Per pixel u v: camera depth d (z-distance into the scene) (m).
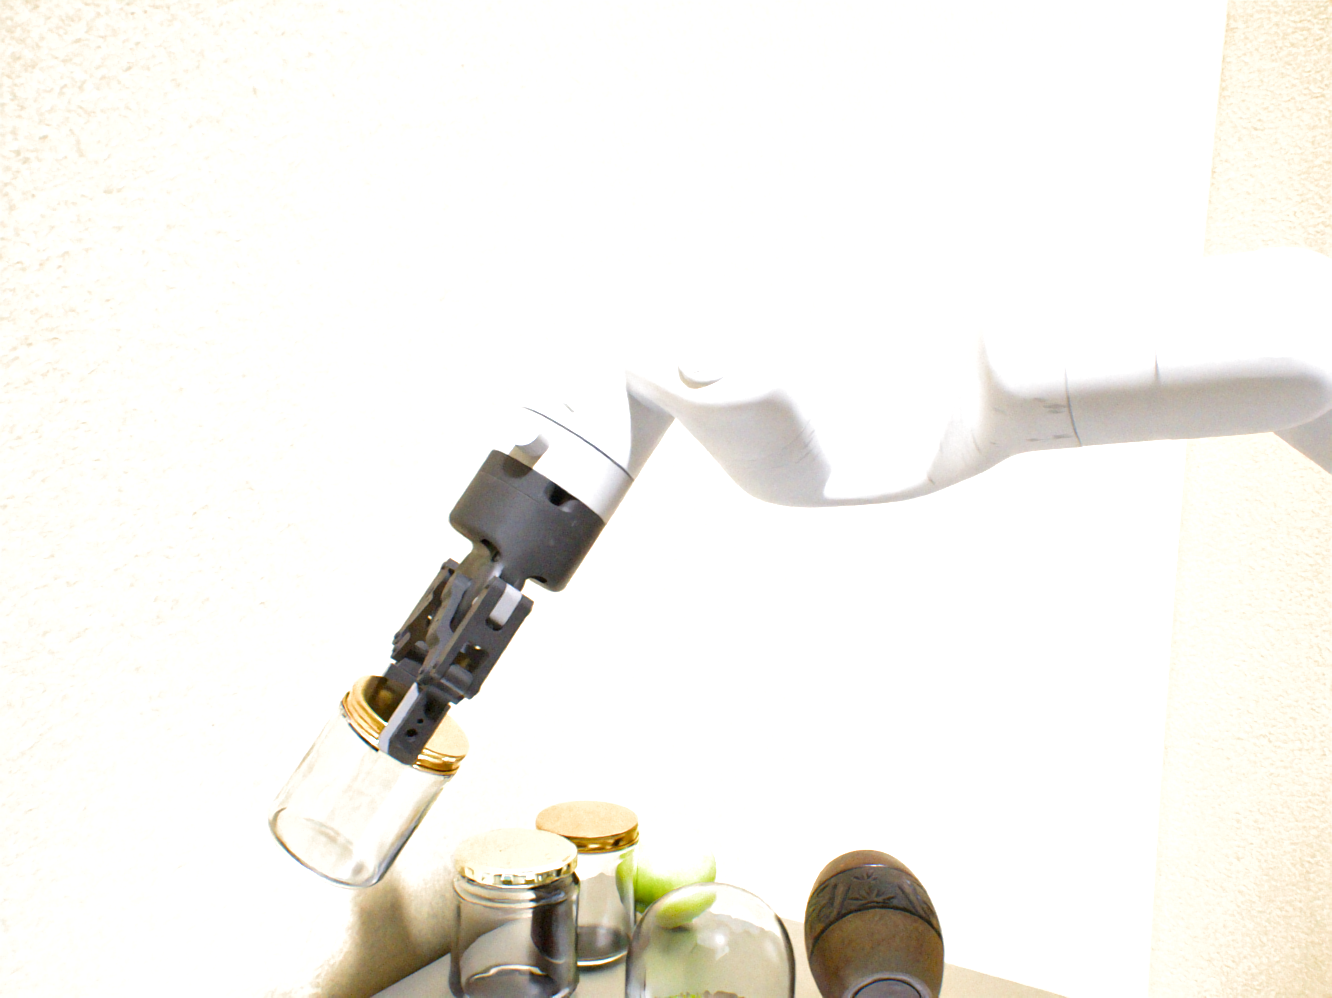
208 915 0.993
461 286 1.120
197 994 0.993
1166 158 2.398
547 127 1.181
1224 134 2.576
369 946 1.117
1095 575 2.349
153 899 0.956
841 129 1.556
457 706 1.167
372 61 1.028
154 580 0.929
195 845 0.977
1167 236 2.448
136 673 0.926
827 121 1.531
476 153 1.119
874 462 0.937
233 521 0.972
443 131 1.089
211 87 0.926
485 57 1.117
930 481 0.914
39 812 0.884
